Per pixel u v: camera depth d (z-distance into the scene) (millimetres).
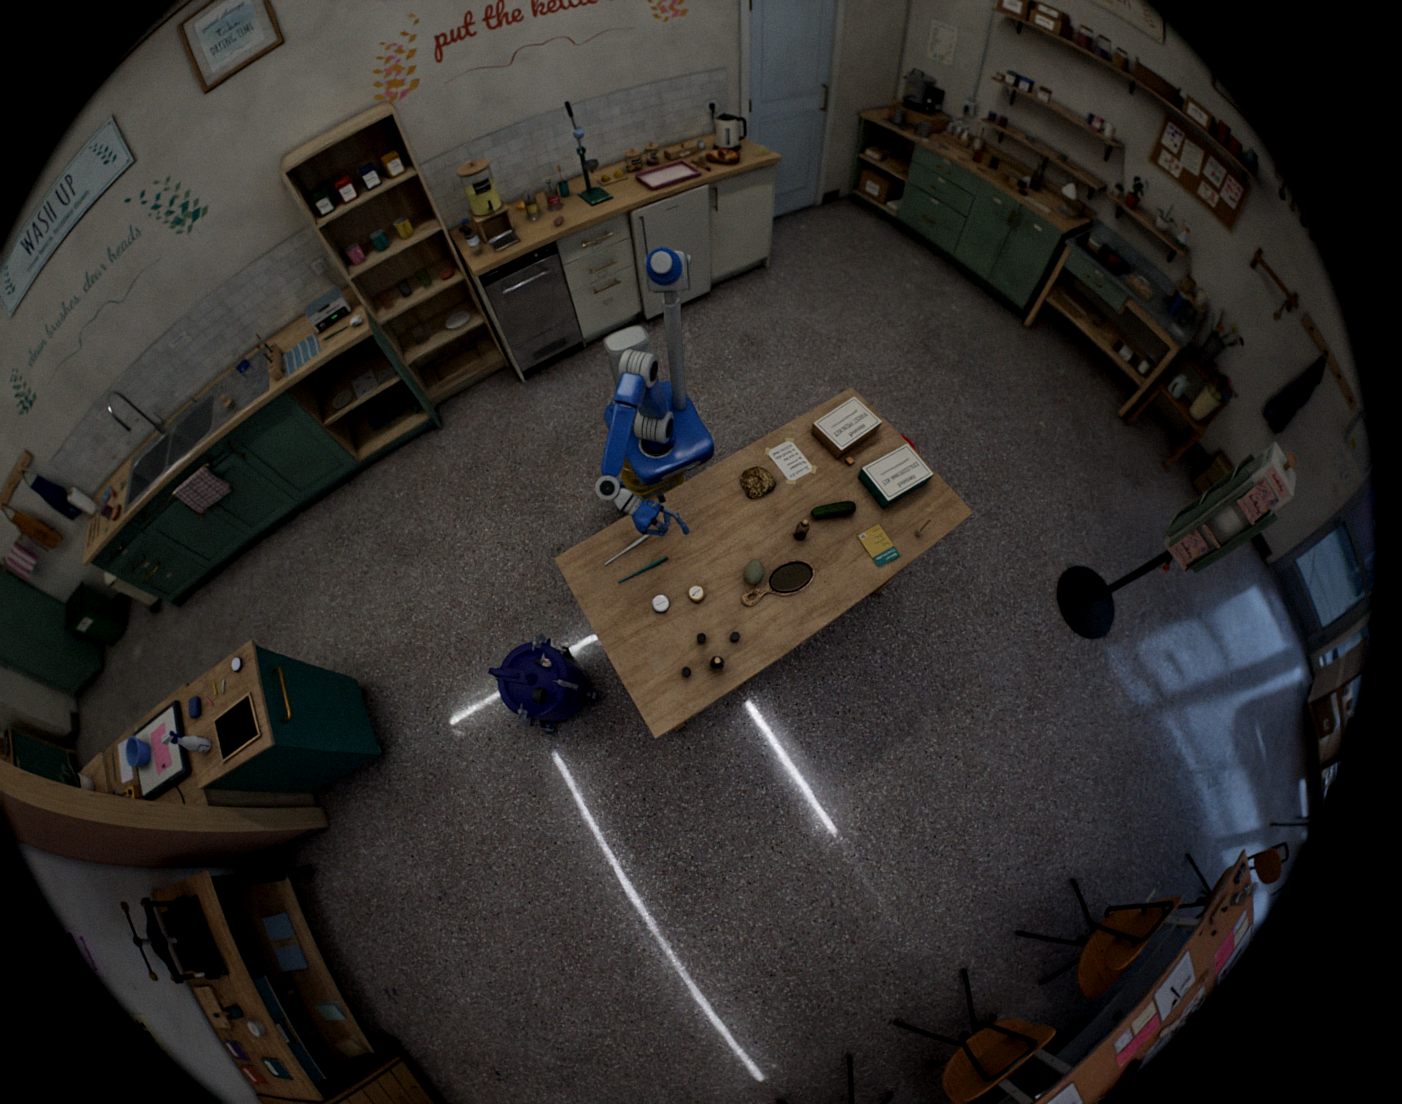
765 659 1365
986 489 2460
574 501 2657
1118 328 2552
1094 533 2271
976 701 1996
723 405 2855
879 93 3002
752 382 2916
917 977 1489
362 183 1944
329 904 1789
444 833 1954
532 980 1639
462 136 2094
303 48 1240
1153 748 1716
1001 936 1498
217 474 2198
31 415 1333
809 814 1882
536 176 2508
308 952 1495
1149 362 2245
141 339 1732
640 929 1729
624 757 2062
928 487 1554
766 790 1946
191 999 865
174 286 1694
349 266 2152
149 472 2153
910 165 3035
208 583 2675
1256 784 1377
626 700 2173
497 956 1693
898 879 1708
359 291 2234
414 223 2256
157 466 2174
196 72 938
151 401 2008
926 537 1477
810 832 1848
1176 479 2346
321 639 2428
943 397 2757
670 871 1832
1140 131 1541
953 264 3330
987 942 1500
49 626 1948
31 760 1474
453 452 2898
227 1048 791
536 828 1949
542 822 1960
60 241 930
